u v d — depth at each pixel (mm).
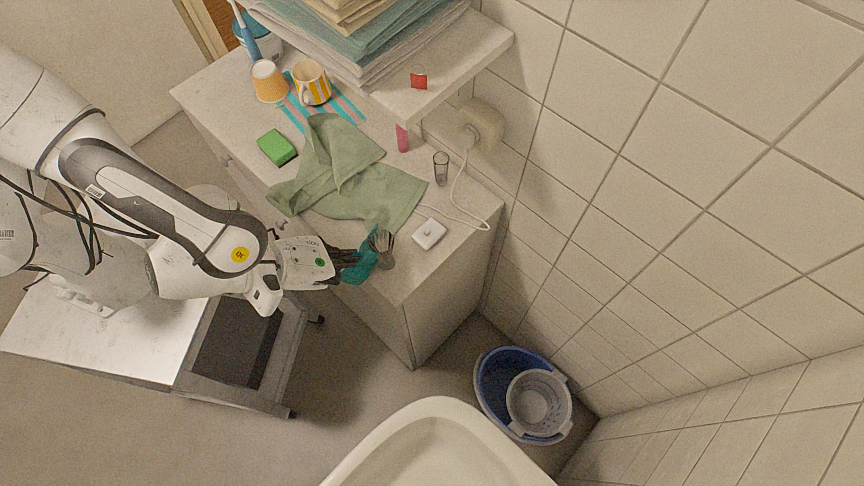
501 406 1683
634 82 607
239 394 1222
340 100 1222
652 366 1104
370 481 944
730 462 699
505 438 859
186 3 2081
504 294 1497
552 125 779
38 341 967
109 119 2085
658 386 1153
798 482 541
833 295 609
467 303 1587
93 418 1695
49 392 1740
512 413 1418
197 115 1211
